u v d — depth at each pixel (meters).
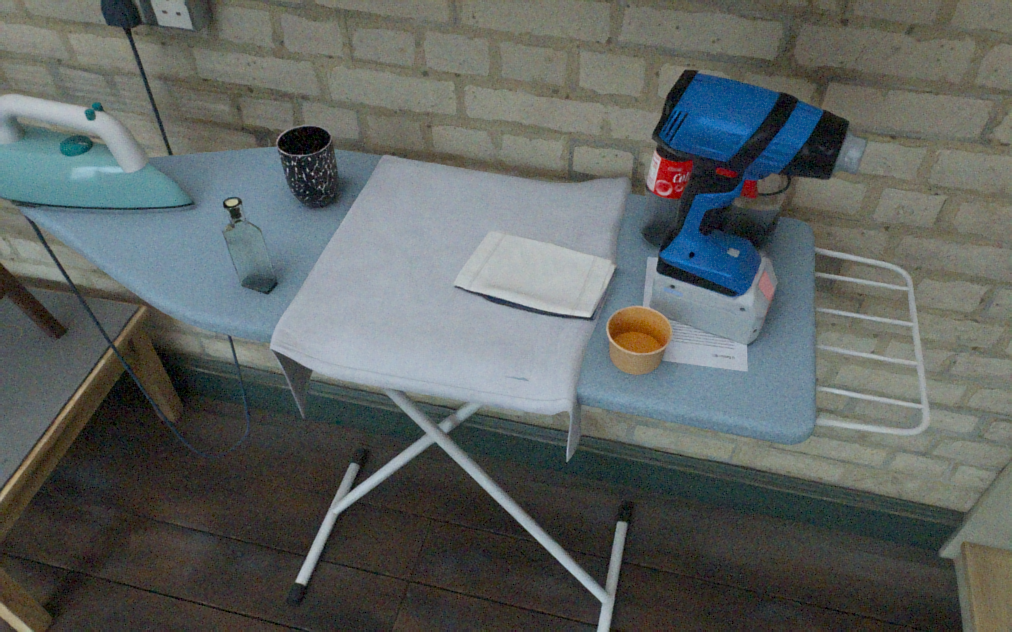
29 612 1.528
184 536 1.727
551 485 1.820
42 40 1.309
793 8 0.989
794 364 0.922
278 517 1.760
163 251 1.048
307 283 1.001
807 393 0.893
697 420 0.879
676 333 0.954
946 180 1.104
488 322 0.962
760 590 1.652
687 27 1.038
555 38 1.094
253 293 0.996
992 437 1.446
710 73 1.074
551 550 1.499
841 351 0.964
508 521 1.757
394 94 1.219
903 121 1.060
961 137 1.058
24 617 1.516
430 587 1.651
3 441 1.462
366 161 1.189
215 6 1.185
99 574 1.666
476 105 1.200
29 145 1.081
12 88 1.409
